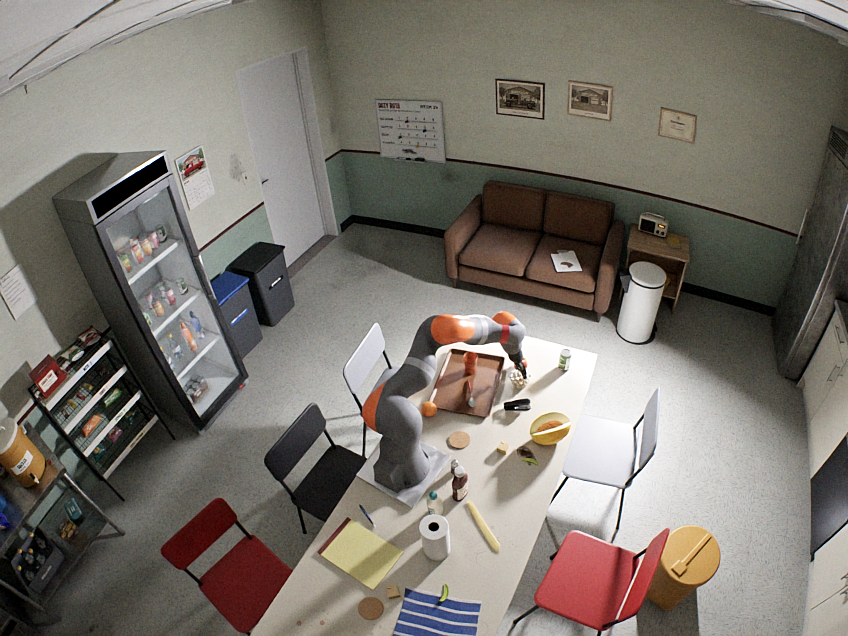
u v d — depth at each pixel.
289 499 2.810
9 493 1.843
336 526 1.903
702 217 3.591
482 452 2.156
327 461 2.504
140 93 2.517
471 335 2.047
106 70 2.192
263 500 2.804
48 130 1.964
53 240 2.238
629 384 3.331
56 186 2.153
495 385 2.456
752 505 2.412
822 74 2.260
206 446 3.140
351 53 4.059
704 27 2.597
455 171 4.461
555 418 2.147
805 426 2.774
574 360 2.550
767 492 2.454
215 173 3.413
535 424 2.131
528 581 2.317
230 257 3.828
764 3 1.222
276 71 3.827
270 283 3.907
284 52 3.637
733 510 2.421
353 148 4.785
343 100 4.448
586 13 2.980
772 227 3.279
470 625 1.537
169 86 2.718
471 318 2.084
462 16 3.421
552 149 3.889
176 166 3.025
